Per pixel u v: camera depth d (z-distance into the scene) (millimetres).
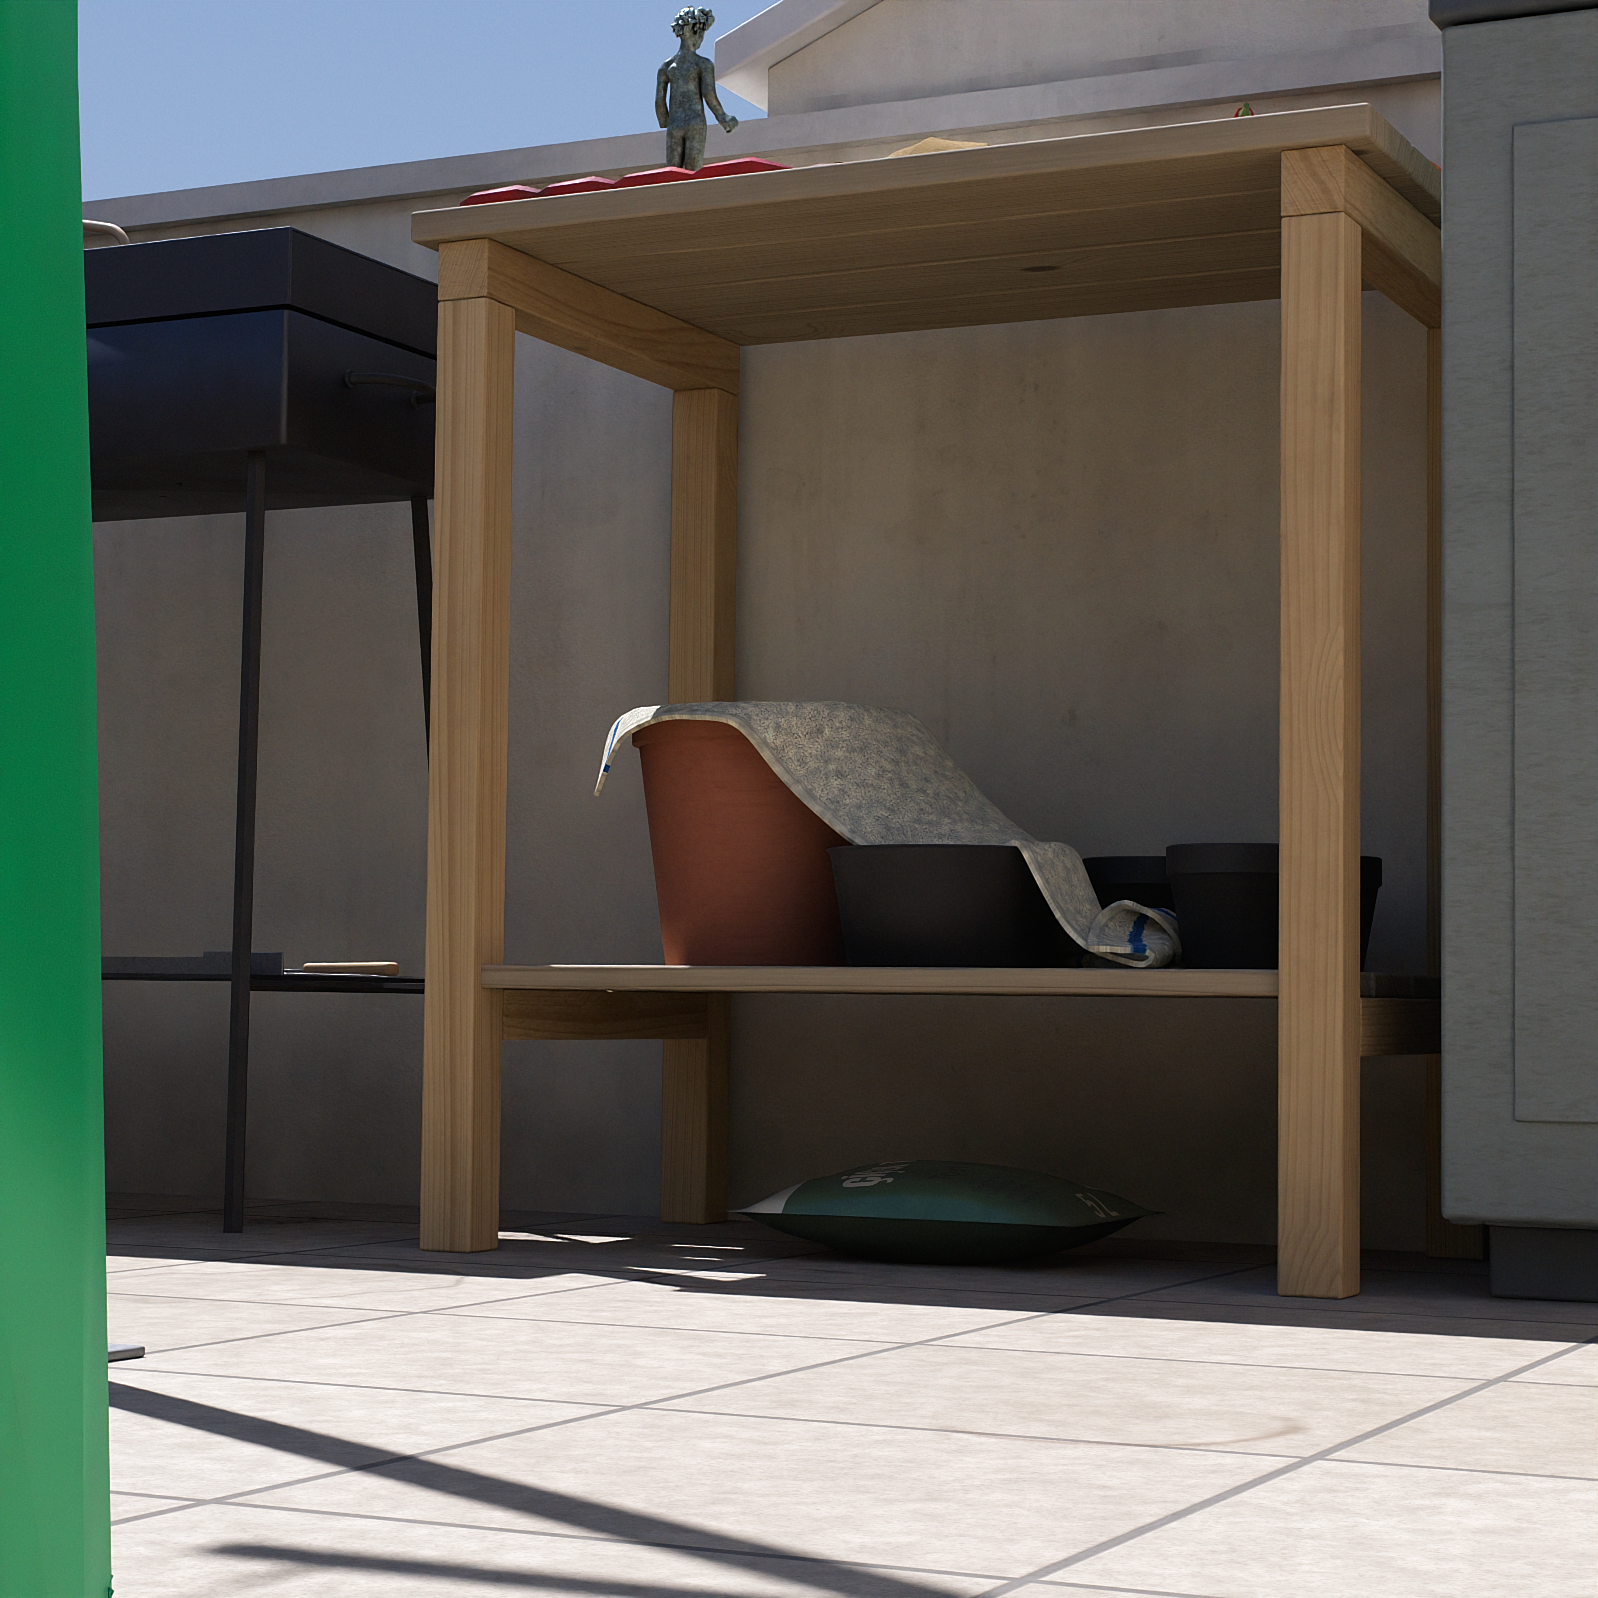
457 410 2442
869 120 2790
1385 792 2572
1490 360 2114
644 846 2866
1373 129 2139
